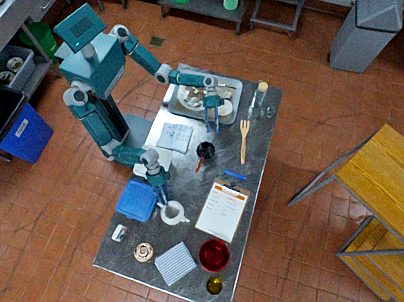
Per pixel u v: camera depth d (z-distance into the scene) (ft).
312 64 10.148
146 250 4.780
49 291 7.254
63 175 8.519
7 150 7.446
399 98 9.580
